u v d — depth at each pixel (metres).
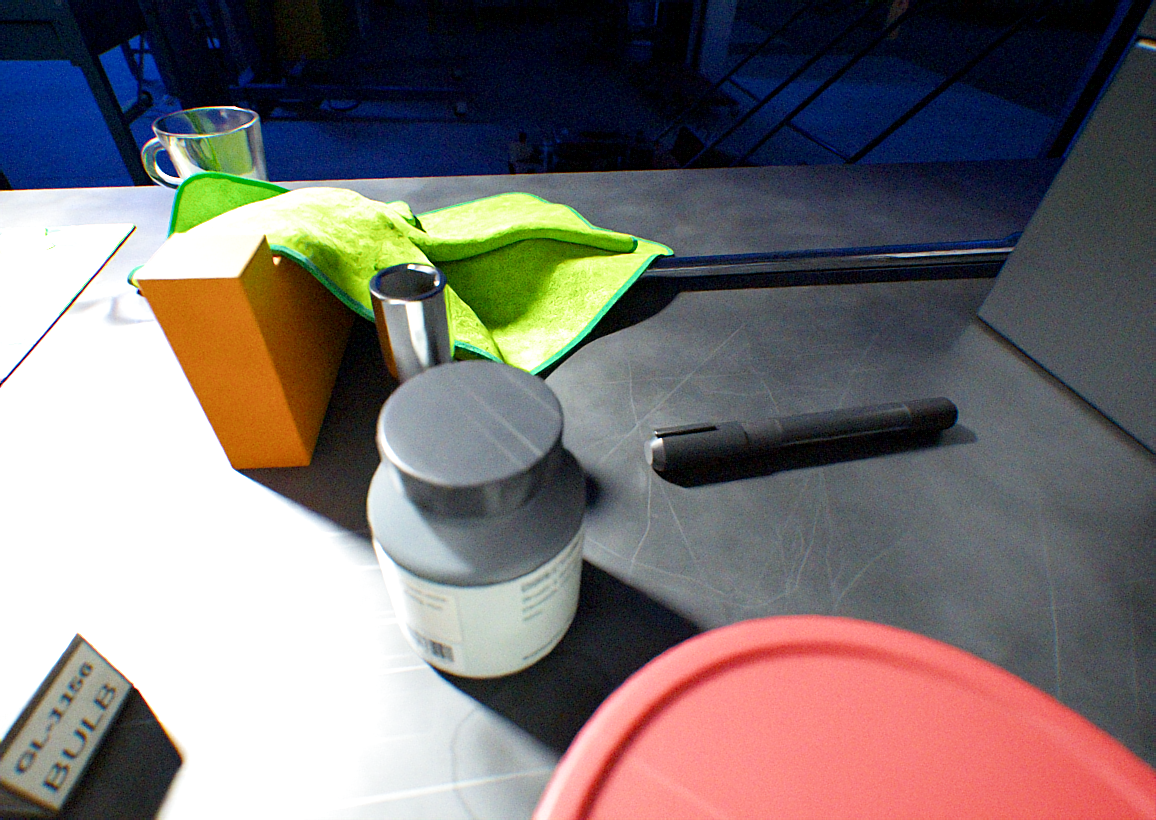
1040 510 0.236
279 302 0.216
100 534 0.216
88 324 0.314
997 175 0.517
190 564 0.207
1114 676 0.186
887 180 0.502
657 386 0.288
